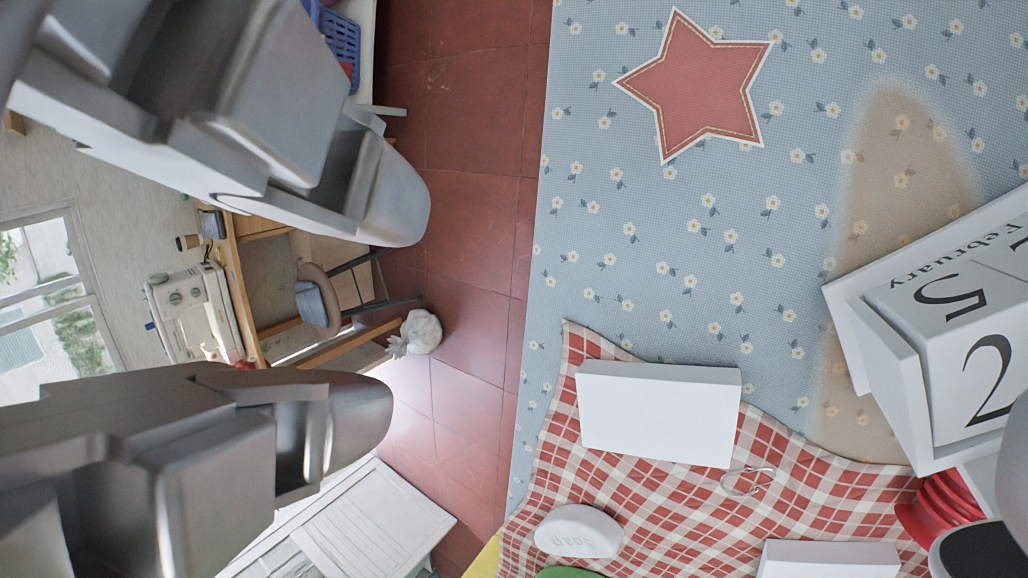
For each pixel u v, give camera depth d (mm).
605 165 186
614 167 184
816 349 152
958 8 61
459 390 1684
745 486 197
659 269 190
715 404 172
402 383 1948
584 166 192
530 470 308
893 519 140
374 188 67
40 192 580
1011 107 61
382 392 86
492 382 1539
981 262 75
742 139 143
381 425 84
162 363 1104
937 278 90
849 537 160
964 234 89
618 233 196
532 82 993
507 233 1240
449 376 1688
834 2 93
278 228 1059
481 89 1091
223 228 873
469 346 1539
